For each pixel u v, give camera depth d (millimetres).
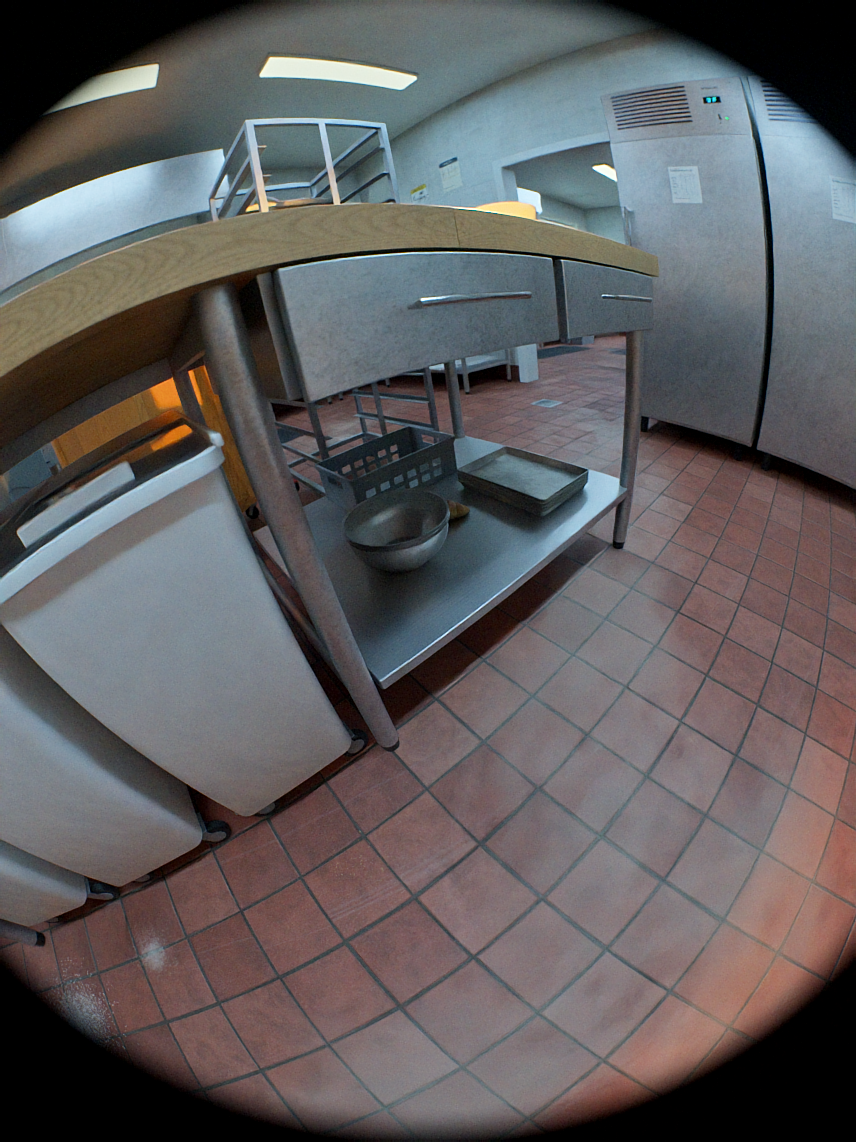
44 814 280
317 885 526
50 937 284
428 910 478
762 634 773
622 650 859
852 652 610
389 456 1361
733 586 932
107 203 1196
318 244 270
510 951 393
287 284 271
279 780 578
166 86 681
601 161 2895
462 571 846
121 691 337
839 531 988
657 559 1096
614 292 569
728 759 563
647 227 1177
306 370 321
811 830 360
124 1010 214
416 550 781
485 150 1976
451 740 760
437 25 712
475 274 383
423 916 469
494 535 938
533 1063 206
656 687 754
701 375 1437
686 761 595
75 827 321
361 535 921
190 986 312
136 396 1007
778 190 581
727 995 195
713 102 471
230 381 311
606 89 1005
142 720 367
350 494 1076
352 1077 202
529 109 1462
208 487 339
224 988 325
